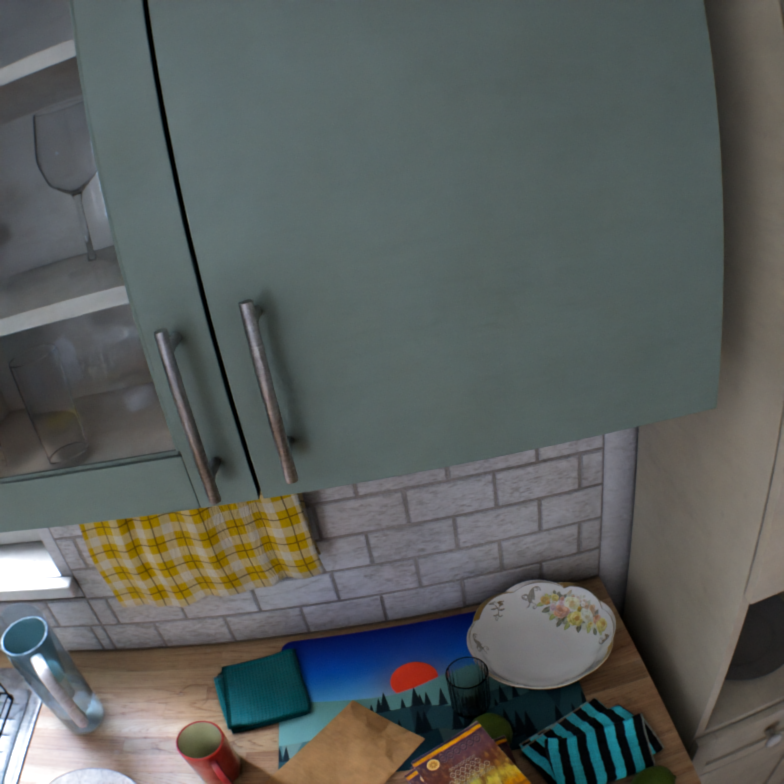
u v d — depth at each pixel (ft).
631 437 3.407
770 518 2.040
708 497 2.551
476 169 1.640
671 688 3.115
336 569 3.541
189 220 1.613
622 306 1.847
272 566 3.245
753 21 1.489
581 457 3.407
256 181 1.592
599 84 1.564
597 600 3.360
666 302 1.857
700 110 1.611
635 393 1.978
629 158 1.660
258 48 1.444
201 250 1.651
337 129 1.560
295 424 1.895
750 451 2.146
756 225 1.847
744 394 2.142
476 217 1.695
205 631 3.671
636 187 1.698
